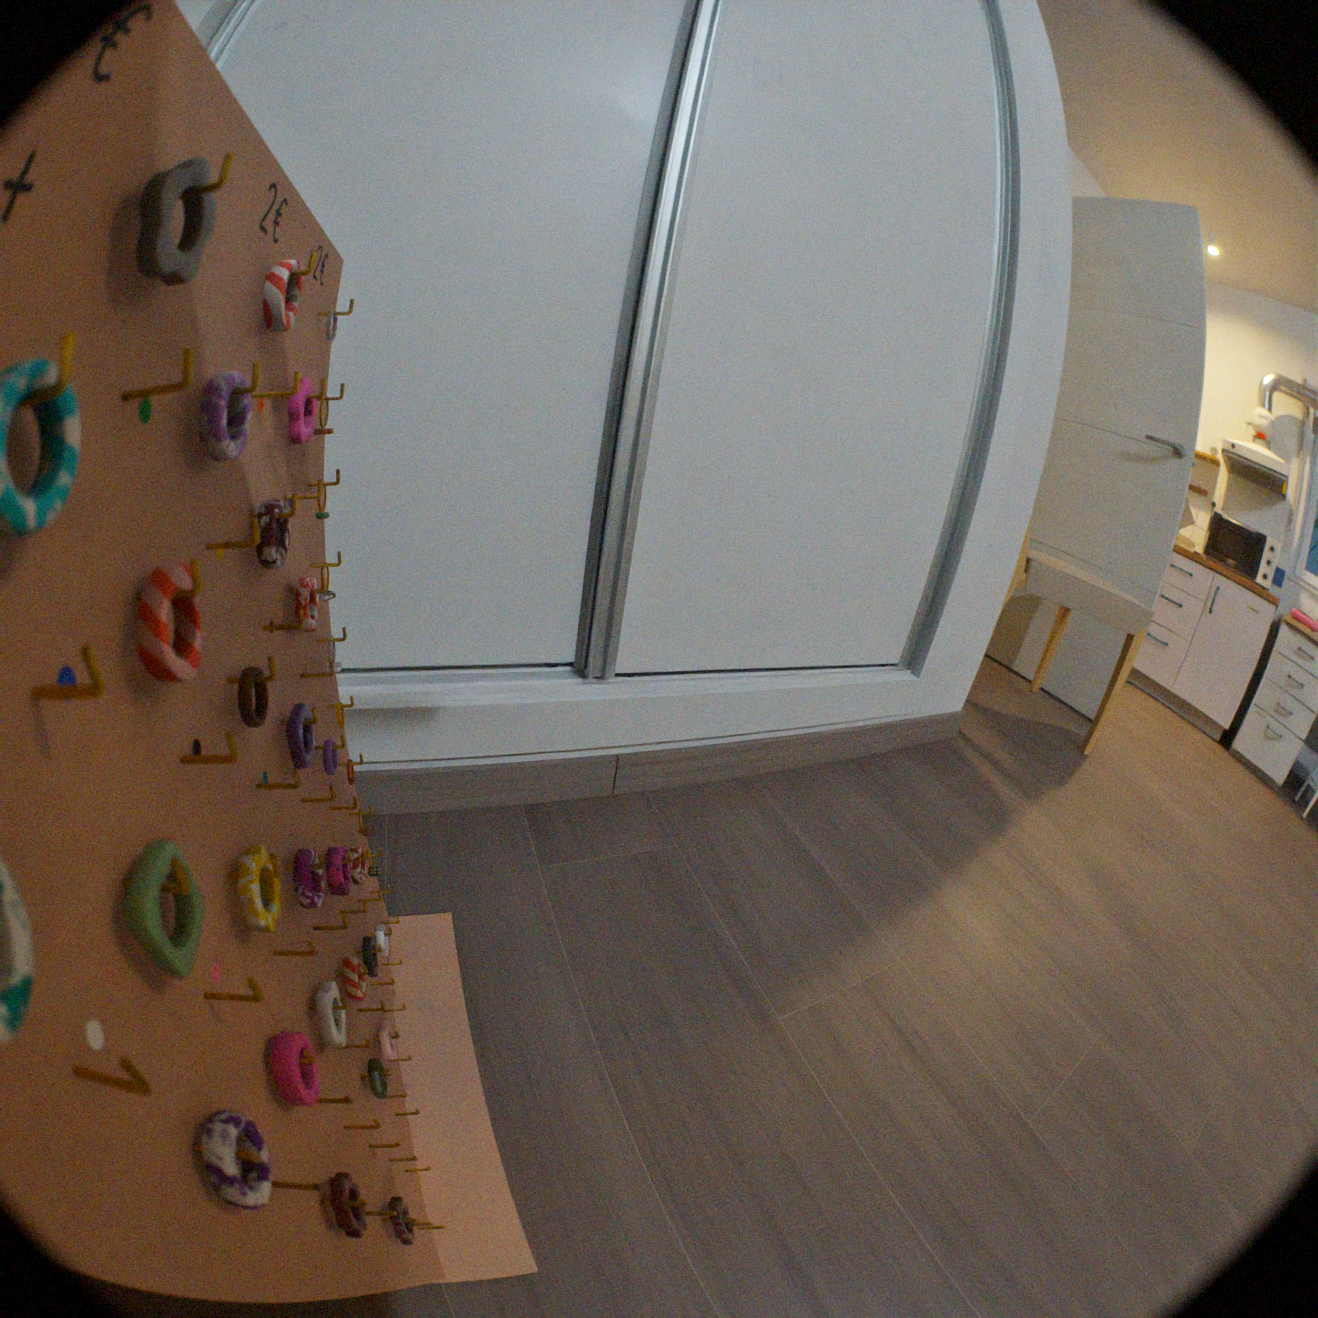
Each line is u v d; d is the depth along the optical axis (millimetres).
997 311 658
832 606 826
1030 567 1055
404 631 631
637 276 515
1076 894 656
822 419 658
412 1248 155
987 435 755
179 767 110
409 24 221
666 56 347
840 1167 310
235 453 122
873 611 870
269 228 113
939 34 307
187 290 79
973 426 752
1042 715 1371
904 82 384
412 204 386
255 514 172
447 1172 267
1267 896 543
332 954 244
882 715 969
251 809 166
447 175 379
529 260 469
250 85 189
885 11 280
